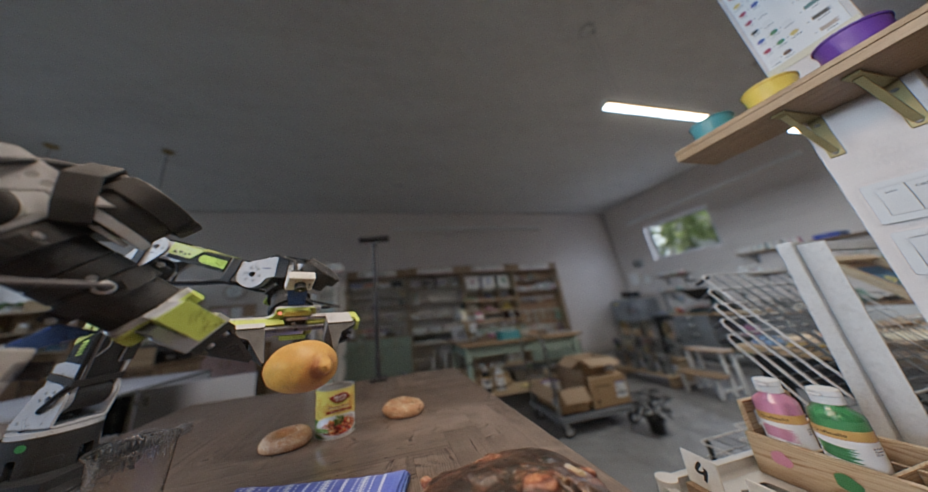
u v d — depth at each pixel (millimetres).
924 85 392
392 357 3872
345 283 4462
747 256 3710
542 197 4990
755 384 448
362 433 510
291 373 292
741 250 3660
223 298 4012
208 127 2608
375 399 723
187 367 2367
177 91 2199
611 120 3022
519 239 5484
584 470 229
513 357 4442
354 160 3344
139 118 2432
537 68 2280
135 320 207
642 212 5214
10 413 996
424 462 389
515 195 4797
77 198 189
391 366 3830
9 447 380
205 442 533
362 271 4381
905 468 342
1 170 174
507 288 4749
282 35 1849
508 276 4903
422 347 4386
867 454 342
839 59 390
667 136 3420
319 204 4469
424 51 2048
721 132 531
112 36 1765
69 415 440
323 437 494
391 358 3865
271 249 4386
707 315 3633
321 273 452
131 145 2756
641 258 5279
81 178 194
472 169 3798
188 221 243
